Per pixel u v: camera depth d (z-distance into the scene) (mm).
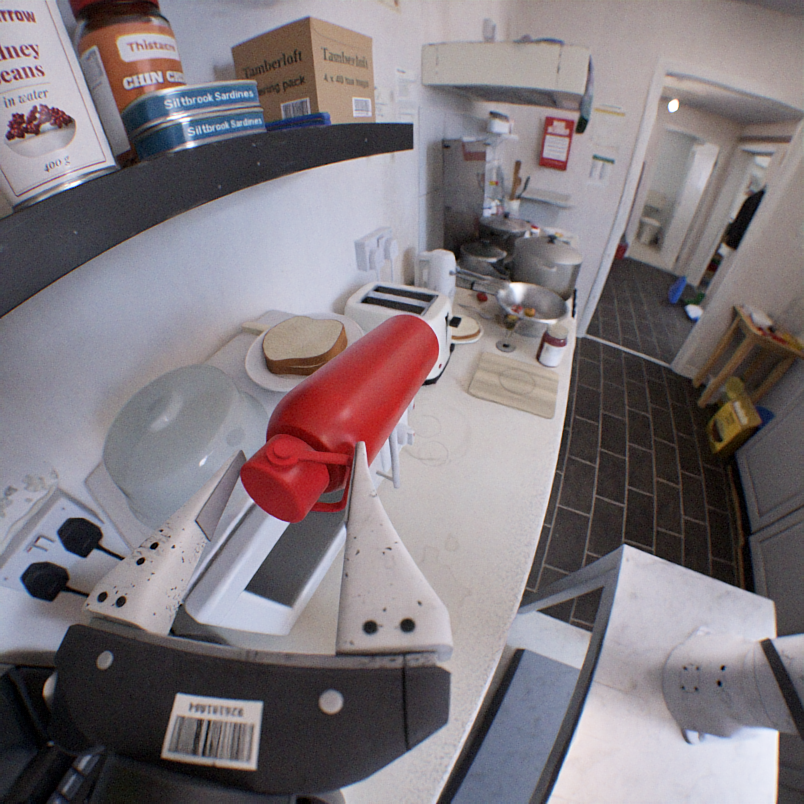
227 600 245
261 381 388
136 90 152
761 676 171
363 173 643
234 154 175
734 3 527
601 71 1081
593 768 237
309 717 52
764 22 512
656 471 1559
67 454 280
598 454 1666
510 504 560
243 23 241
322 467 165
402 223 904
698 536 1260
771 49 570
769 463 1102
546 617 958
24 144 71
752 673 183
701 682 241
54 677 166
